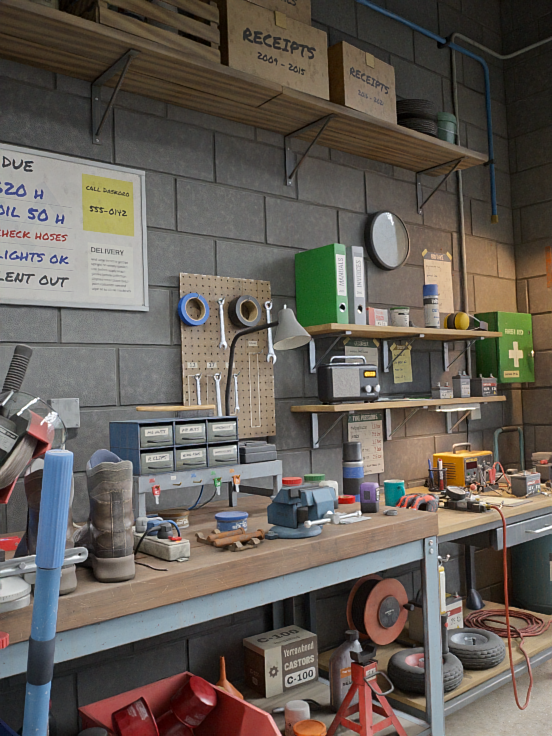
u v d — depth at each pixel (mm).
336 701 2122
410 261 3183
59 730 2019
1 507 1951
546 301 3622
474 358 3471
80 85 2172
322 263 2574
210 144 2487
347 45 2544
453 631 2634
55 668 2023
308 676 2347
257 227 2608
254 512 2139
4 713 1922
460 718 2499
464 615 3047
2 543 1693
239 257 2545
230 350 2225
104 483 1380
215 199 2488
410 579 3068
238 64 2228
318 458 2748
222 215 2505
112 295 2198
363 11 3069
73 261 2119
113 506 1380
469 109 3565
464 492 2516
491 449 3526
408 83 3247
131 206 2258
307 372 2733
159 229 2338
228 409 2245
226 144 2534
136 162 2288
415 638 2766
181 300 2323
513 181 3767
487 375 3422
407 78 3245
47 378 2057
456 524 2247
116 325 2212
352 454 2447
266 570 1595
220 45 2248
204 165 2465
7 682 1937
